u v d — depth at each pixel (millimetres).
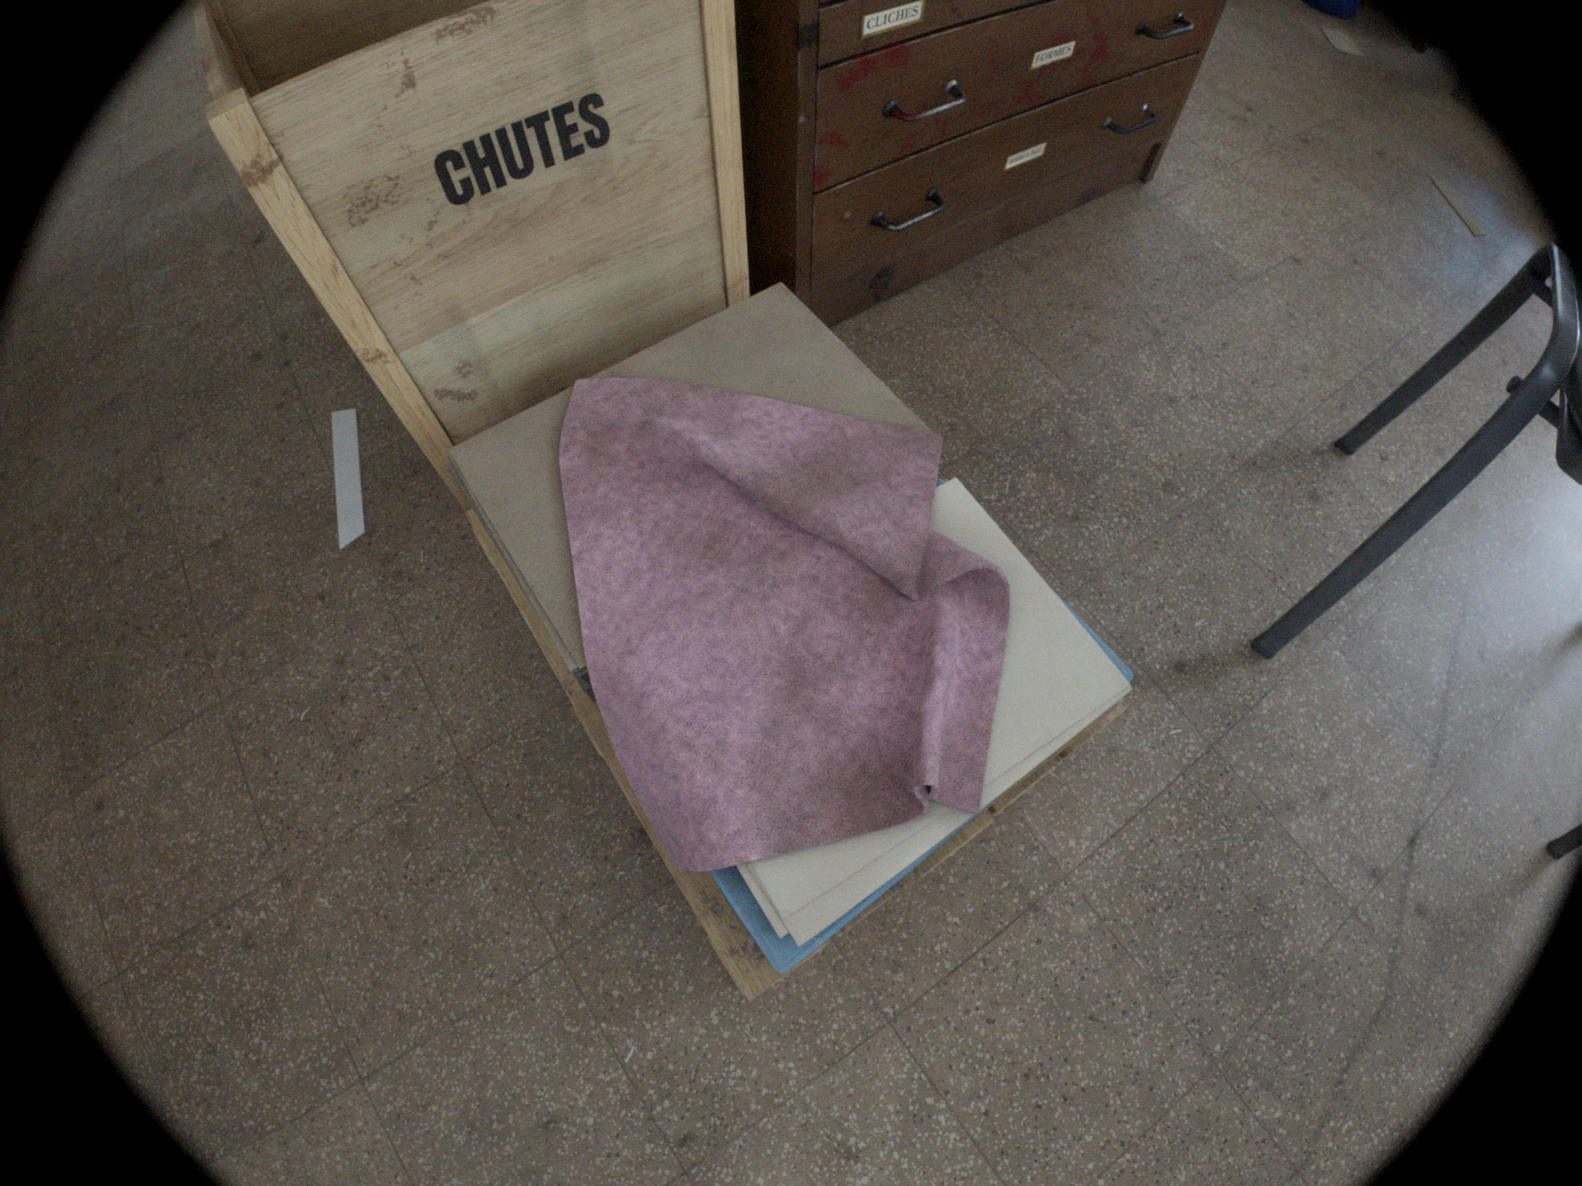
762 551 676
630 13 619
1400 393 900
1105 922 763
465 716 864
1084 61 970
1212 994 726
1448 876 771
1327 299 1210
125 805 801
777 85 781
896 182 956
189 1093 657
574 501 702
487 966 740
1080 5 877
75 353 1155
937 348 1134
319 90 518
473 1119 671
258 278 1222
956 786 571
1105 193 1317
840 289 1090
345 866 782
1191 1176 644
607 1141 667
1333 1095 670
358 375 1110
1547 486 1036
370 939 747
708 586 658
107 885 755
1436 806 810
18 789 799
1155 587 947
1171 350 1140
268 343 1146
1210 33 1074
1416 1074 670
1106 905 771
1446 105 1623
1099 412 1079
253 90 779
